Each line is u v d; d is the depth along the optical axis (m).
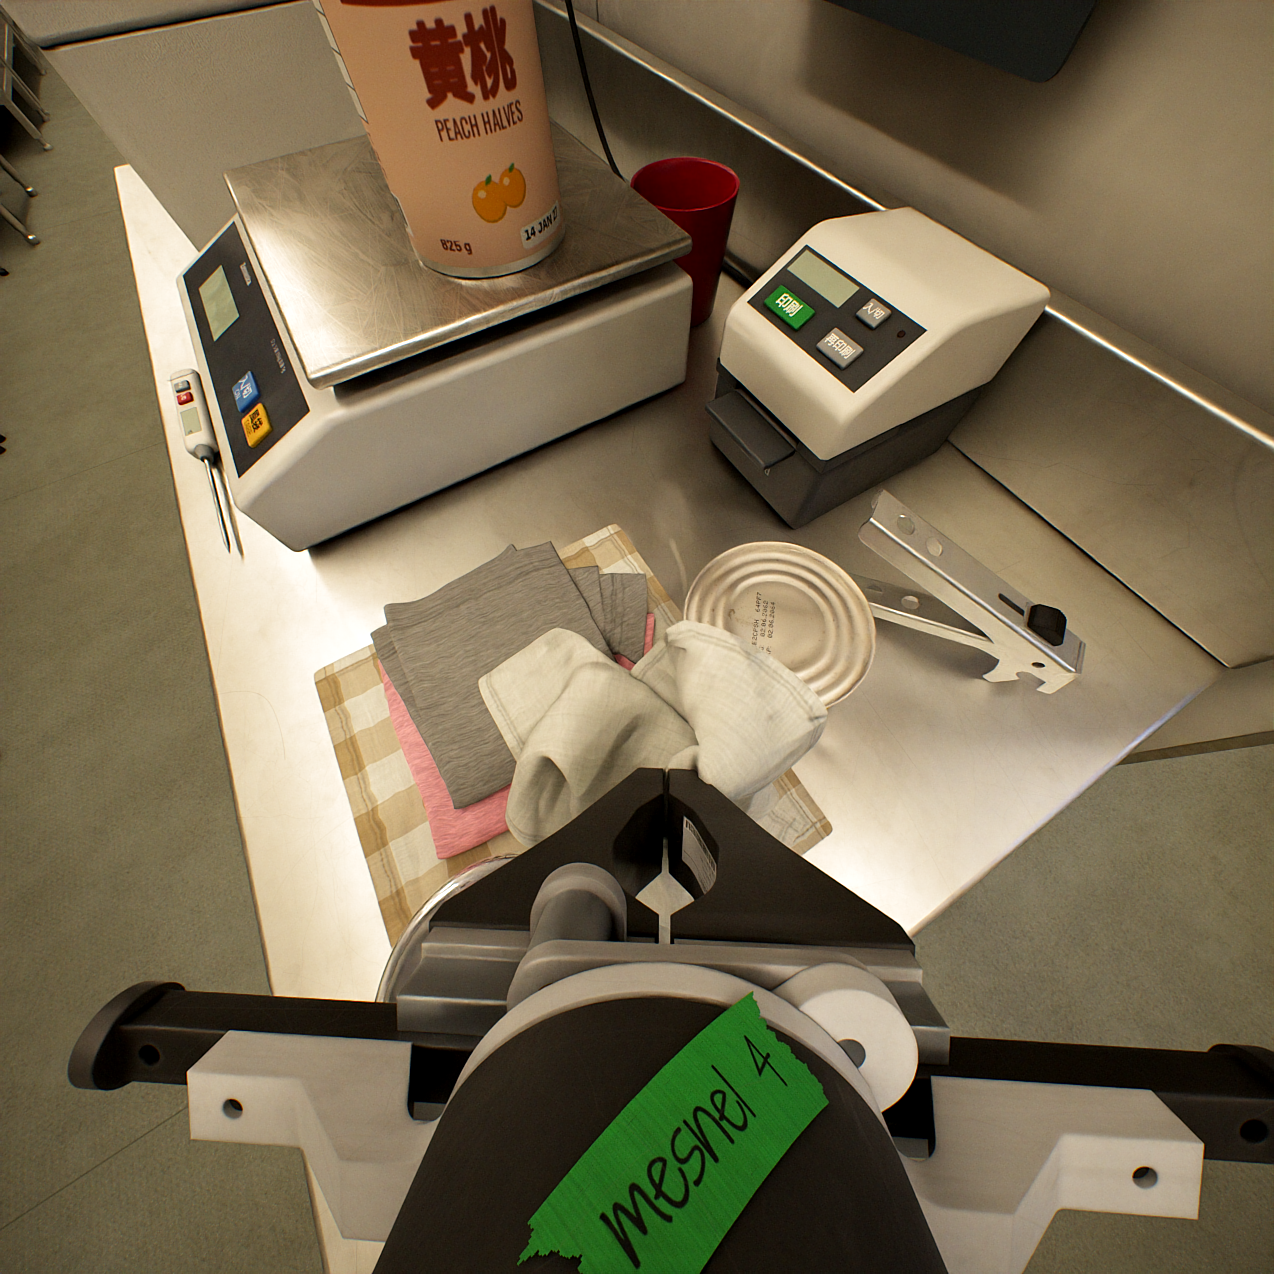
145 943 0.898
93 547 1.312
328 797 0.249
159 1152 0.770
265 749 0.261
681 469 0.345
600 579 0.301
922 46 0.279
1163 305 0.245
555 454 0.354
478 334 0.279
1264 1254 0.698
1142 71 0.216
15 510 1.376
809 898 0.086
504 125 0.217
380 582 0.307
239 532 0.328
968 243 0.255
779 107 0.372
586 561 0.310
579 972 0.058
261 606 0.301
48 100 2.728
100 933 0.907
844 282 0.237
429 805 0.232
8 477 1.434
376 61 0.193
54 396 1.593
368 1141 0.054
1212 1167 0.739
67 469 1.444
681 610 0.294
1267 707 0.287
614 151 0.530
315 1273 0.709
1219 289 0.226
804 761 0.253
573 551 0.314
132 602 1.231
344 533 0.325
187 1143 0.774
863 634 0.175
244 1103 0.061
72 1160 0.768
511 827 0.223
